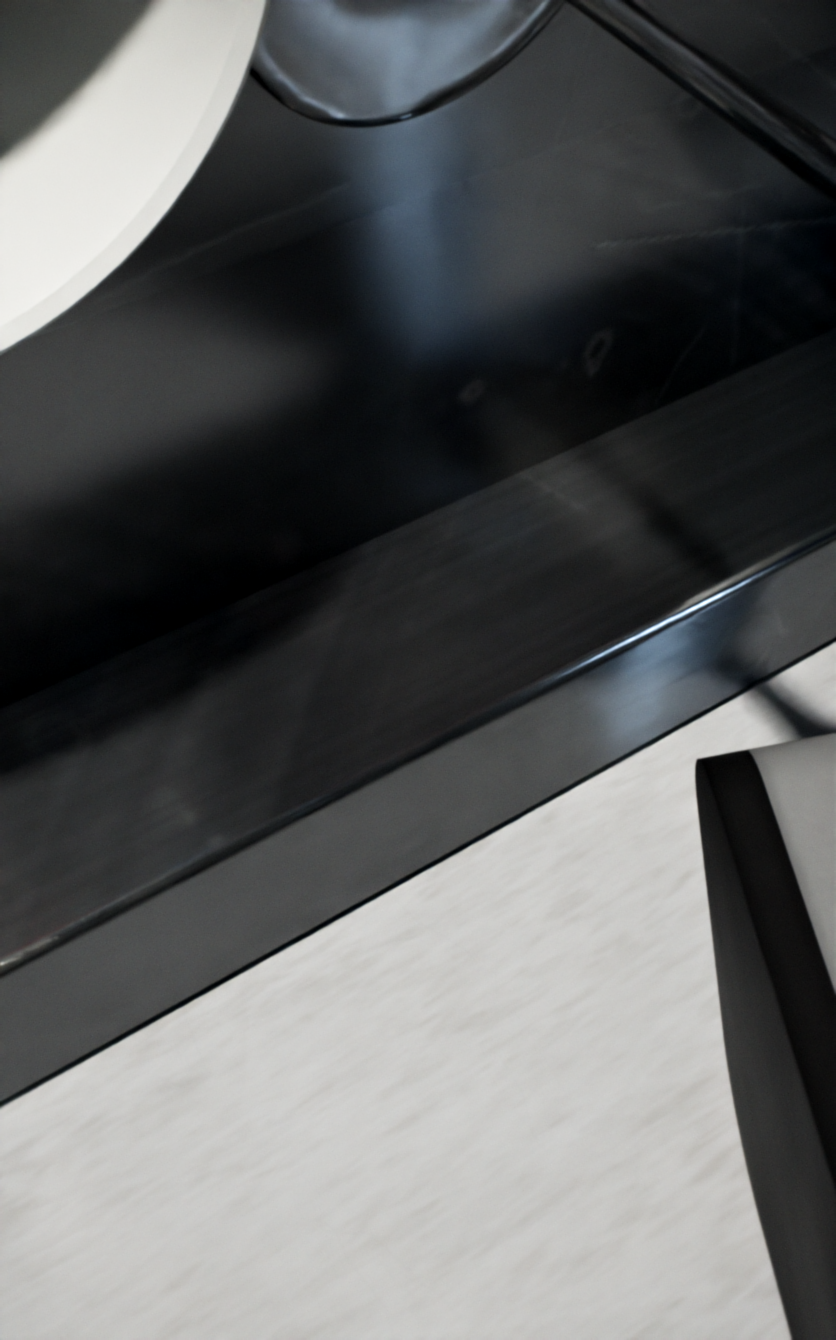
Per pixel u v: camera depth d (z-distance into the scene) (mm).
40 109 253
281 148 318
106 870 348
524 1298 343
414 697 380
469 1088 368
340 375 364
